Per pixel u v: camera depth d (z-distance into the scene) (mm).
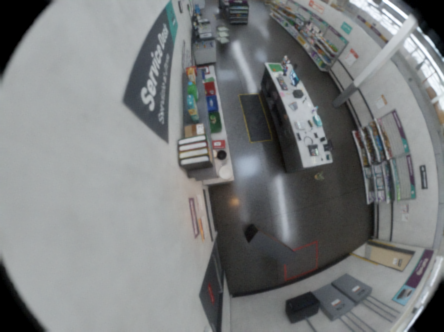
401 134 1503
